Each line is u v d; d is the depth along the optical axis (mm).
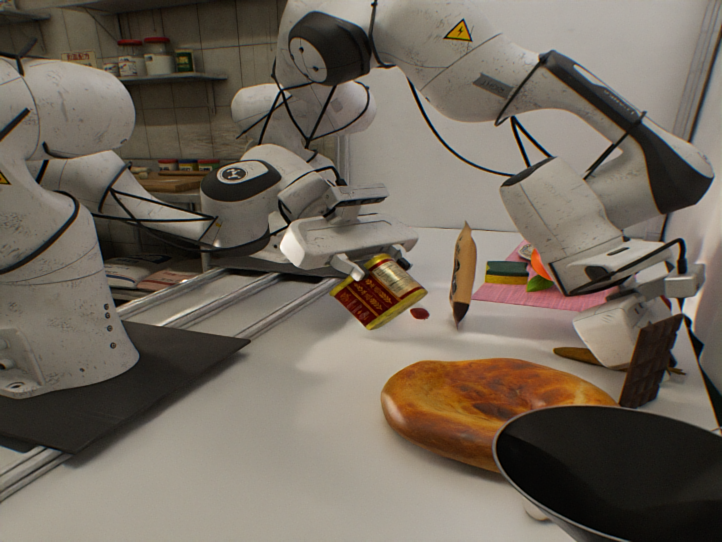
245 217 805
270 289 1015
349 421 568
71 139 539
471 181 1443
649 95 1205
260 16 2474
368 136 1493
